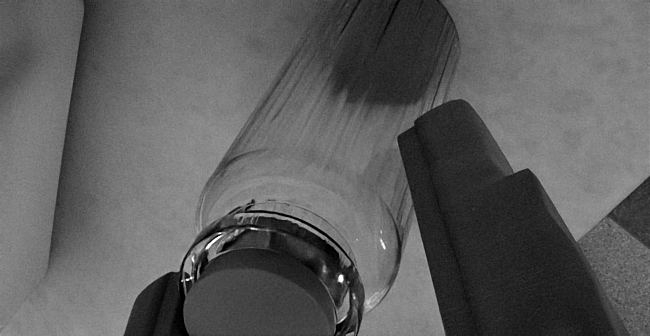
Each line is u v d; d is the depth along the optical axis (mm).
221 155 218
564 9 183
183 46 206
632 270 1384
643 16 179
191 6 201
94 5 206
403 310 228
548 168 200
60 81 201
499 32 188
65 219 239
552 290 82
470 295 89
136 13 205
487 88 195
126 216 233
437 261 100
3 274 209
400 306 227
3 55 172
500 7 185
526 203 98
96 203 234
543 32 186
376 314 230
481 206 103
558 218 101
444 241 103
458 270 96
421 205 114
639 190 1318
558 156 198
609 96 189
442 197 111
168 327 128
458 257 97
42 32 184
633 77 186
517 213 98
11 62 174
